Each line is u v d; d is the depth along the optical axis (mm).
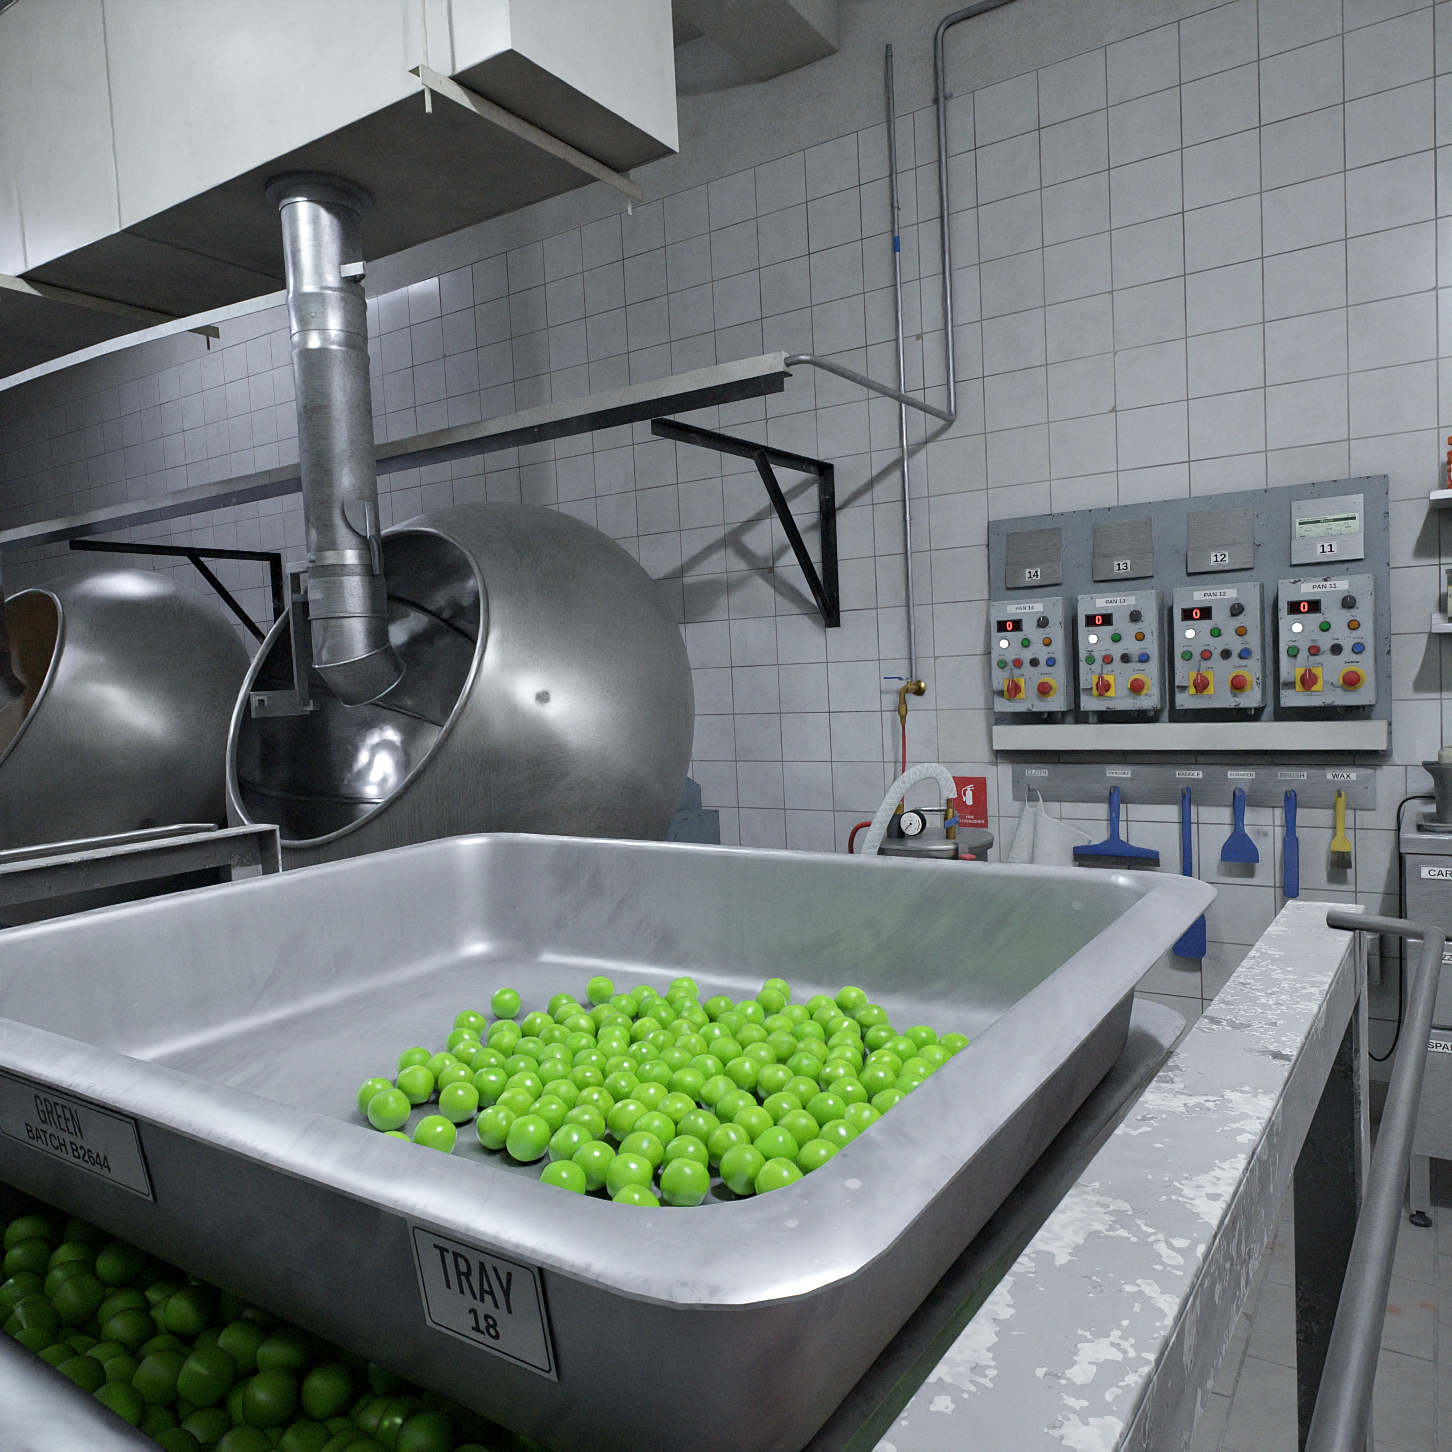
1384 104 2824
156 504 4268
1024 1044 346
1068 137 3256
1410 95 2793
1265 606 3039
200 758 3492
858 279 3658
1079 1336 246
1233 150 3021
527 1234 247
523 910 840
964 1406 225
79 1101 408
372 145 2256
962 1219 369
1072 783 3394
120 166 2611
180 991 655
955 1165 270
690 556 4116
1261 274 3008
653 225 4090
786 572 3895
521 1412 296
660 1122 475
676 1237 238
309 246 2395
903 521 3638
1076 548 3307
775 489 3471
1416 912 2416
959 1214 366
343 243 2424
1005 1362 239
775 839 4008
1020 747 3389
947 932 646
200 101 2418
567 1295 273
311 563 2456
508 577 2431
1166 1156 331
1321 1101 643
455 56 1998
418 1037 656
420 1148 287
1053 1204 533
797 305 3789
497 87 2053
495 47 1945
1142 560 3188
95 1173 414
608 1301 266
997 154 3374
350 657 2453
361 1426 375
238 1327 414
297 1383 394
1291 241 2962
